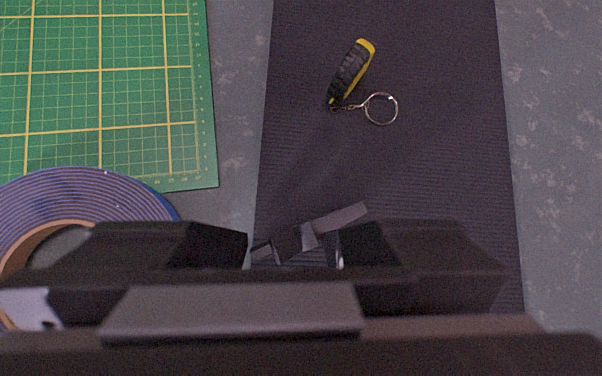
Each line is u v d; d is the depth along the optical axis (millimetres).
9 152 152
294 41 186
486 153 188
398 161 179
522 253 182
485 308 53
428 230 59
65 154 155
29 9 168
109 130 161
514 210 183
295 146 172
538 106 206
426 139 184
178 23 179
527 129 201
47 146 155
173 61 173
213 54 182
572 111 209
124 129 162
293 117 176
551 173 197
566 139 204
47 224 137
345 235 95
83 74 165
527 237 185
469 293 50
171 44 175
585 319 179
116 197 143
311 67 184
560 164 199
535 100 207
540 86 210
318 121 177
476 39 205
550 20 224
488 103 196
